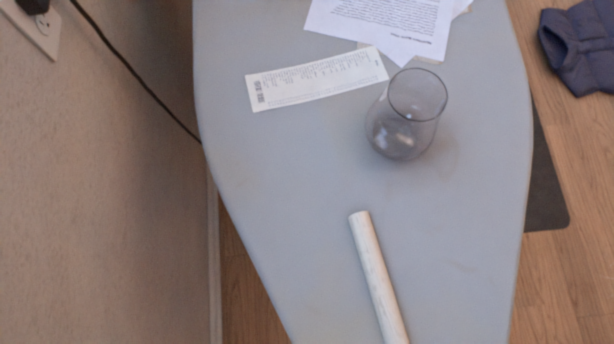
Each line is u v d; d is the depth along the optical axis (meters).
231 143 0.560
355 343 0.482
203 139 0.565
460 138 0.569
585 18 1.688
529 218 1.451
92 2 0.652
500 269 0.513
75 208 0.545
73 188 0.544
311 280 0.504
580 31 1.679
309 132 0.567
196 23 0.623
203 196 1.342
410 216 0.532
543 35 1.660
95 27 0.598
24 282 0.431
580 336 1.334
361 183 0.545
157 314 0.817
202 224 1.290
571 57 1.593
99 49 0.662
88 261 0.566
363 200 0.538
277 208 0.532
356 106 0.582
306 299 0.497
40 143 0.481
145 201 0.807
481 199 0.542
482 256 0.518
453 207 0.537
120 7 0.768
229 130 0.566
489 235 0.526
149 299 0.781
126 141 0.739
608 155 1.540
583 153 1.541
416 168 0.554
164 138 0.971
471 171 0.554
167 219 0.937
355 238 0.516
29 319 0.433
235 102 0.580
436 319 0.493
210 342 1.242
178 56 1.177
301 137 0.565
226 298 1.350
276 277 0.504
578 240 1.435
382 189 0.543
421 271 0.510
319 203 0.535
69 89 0.557
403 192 0.542
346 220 0.529
